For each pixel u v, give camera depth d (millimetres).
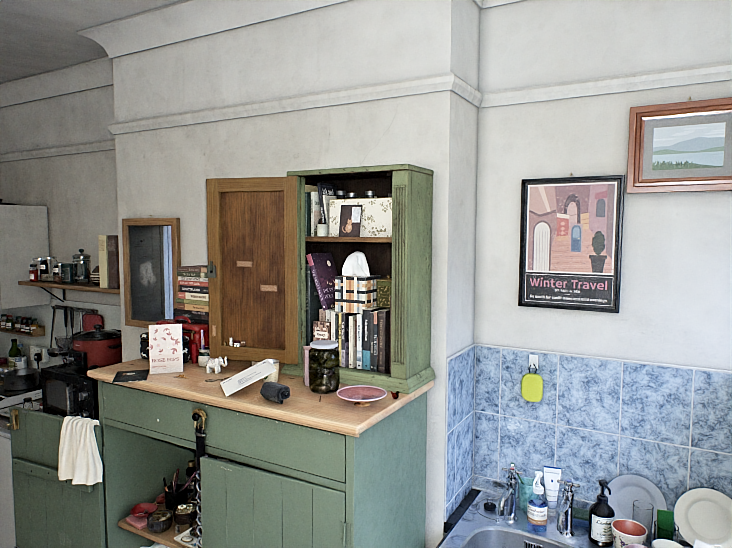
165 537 1849
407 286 1615
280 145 2054
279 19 2018
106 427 1897
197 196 2287
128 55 2441
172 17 2213
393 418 1570
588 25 1766
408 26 1766
